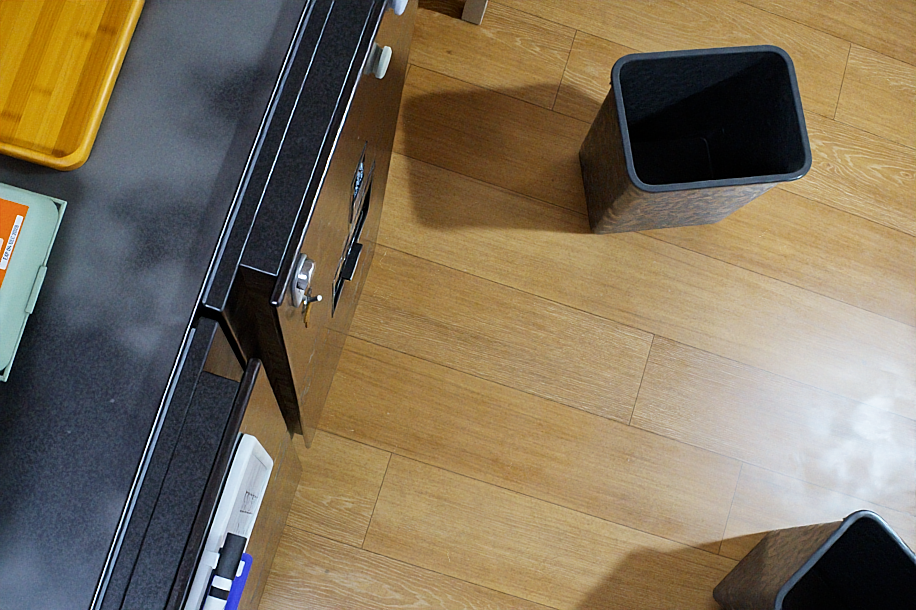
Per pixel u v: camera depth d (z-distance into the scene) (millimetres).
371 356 2774
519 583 2718
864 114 3013
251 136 1032
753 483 2815
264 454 1158
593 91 2945
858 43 3047
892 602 2539
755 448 2830
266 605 2652
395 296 2804
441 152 2877
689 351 2855
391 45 1247
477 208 2862
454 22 2939
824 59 3028
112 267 1000
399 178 2855
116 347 988
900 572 2393
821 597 2782
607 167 2619
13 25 1019
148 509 950
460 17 2943
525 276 2845
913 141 3015
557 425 2791
